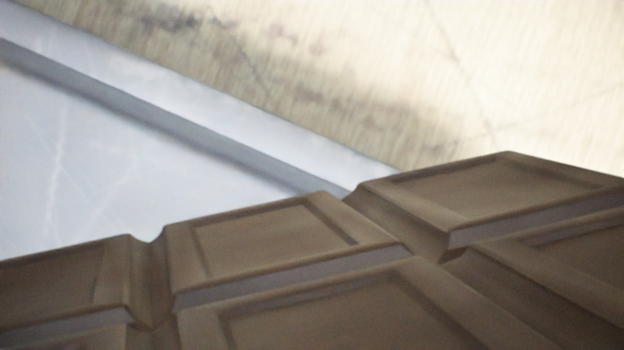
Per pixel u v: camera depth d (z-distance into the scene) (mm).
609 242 73
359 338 63
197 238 108
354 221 98
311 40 235
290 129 202
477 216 92
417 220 95
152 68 199
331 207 108
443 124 238
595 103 239
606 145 240
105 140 232
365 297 72
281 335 67
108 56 199
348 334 64
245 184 235
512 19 236
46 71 218
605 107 239
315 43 235
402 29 236
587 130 240
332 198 113
